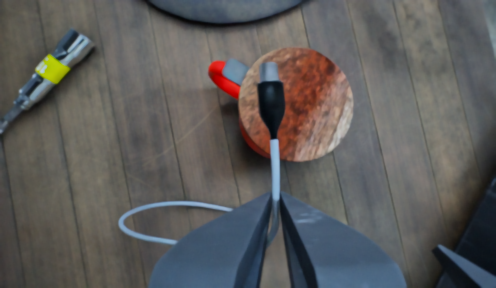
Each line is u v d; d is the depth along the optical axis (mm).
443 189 346
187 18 325
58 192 309
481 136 355
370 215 336
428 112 351
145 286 310
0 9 317
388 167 342
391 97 348
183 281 67
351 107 237
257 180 328
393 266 68
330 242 82
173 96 326
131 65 325
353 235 86
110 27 325
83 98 318
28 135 310
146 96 324
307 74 236
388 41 353
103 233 310
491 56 363
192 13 321
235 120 330
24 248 303
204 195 322
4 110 310
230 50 335
